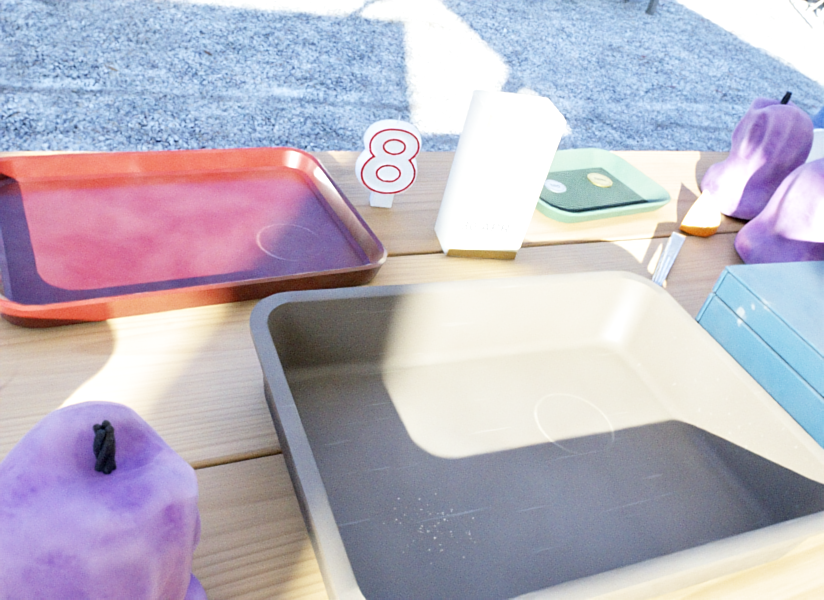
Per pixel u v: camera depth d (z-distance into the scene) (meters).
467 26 4.193
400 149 0.590
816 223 0.620
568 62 4.061
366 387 0.442
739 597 0.382
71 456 0.232
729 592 0.384
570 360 0.506
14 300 0.434
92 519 0.216
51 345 0.420
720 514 0.421
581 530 0.391
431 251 0.589
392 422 0.424
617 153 0.837
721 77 4.505
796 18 6.669
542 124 0.526
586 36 4.594
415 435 0.420
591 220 0.678
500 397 0.461
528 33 4.367
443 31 4.016
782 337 0.454
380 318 0.442
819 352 0.431
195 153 0.590
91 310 0.429
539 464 0.422
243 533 0.351
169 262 0.494
